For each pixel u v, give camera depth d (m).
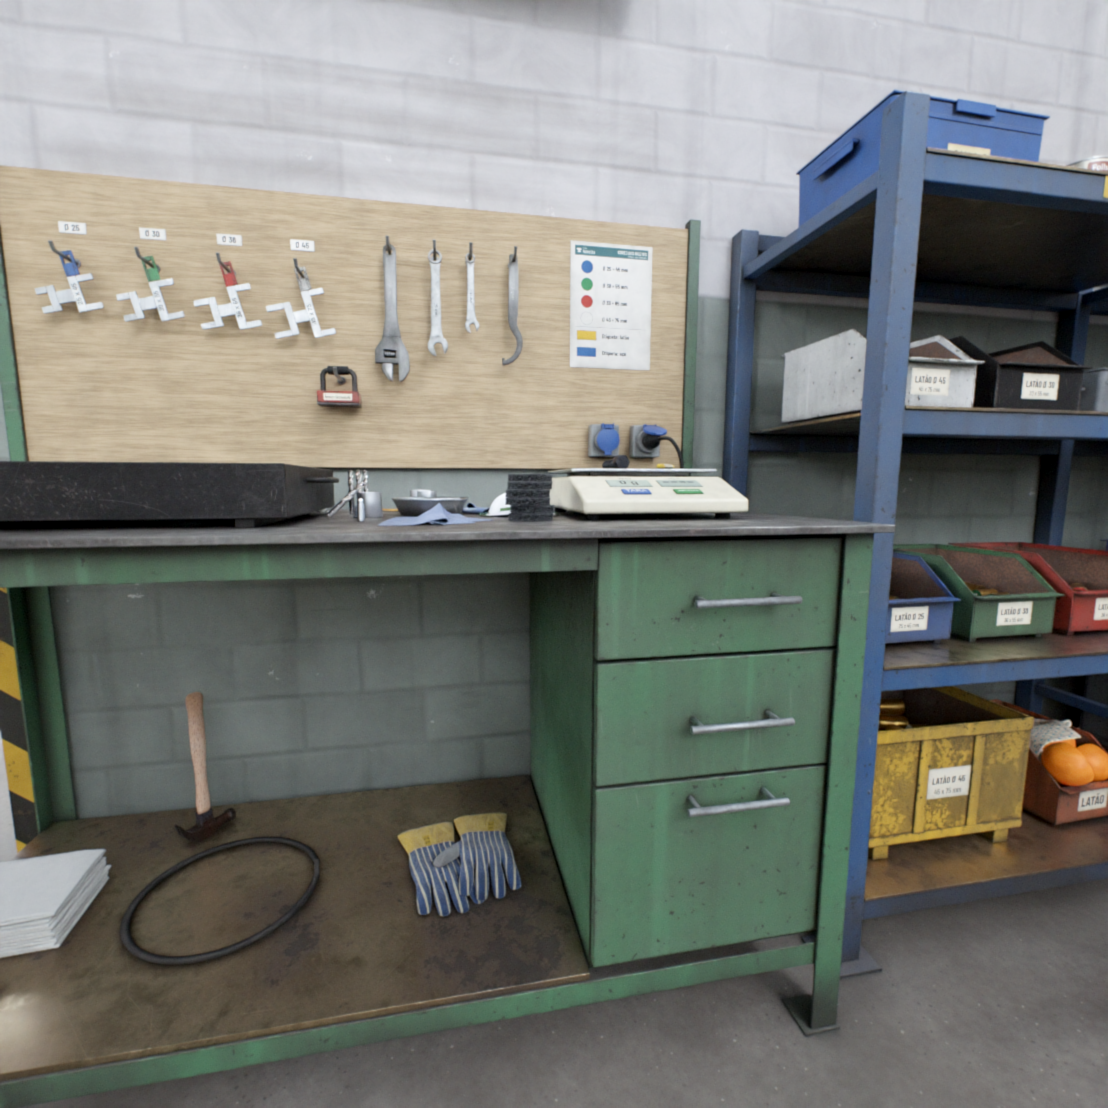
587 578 0.865
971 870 1.197
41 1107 0.868
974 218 1.171
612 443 1.382
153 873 1.126
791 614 0.882
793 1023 1.004
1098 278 1.511
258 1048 0.803
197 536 0.668
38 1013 0.828
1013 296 1.586
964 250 1.331
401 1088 0.895
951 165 0.948
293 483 0.821
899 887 1.147
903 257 0.948
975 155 0.951
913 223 0.943
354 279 1.278
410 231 1.287
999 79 1.545
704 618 0.854
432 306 1.281
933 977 1.097
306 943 0.955
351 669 1.416
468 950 0.941
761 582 0.864
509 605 1.473
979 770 1.248
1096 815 1.367
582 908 0.952
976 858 1.236
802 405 1.312
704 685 0.869
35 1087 0.750
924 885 1.153
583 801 0.926
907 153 0.925
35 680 1.255
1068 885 1.349
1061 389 1.167
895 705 1.524
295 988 0.870
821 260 1.391
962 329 1.624
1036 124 1.118
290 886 1.090
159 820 1.303
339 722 1.428
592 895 0.890
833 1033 0.985
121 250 1.185
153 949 0.942
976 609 1.197
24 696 1.221
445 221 1.298
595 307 1.388
